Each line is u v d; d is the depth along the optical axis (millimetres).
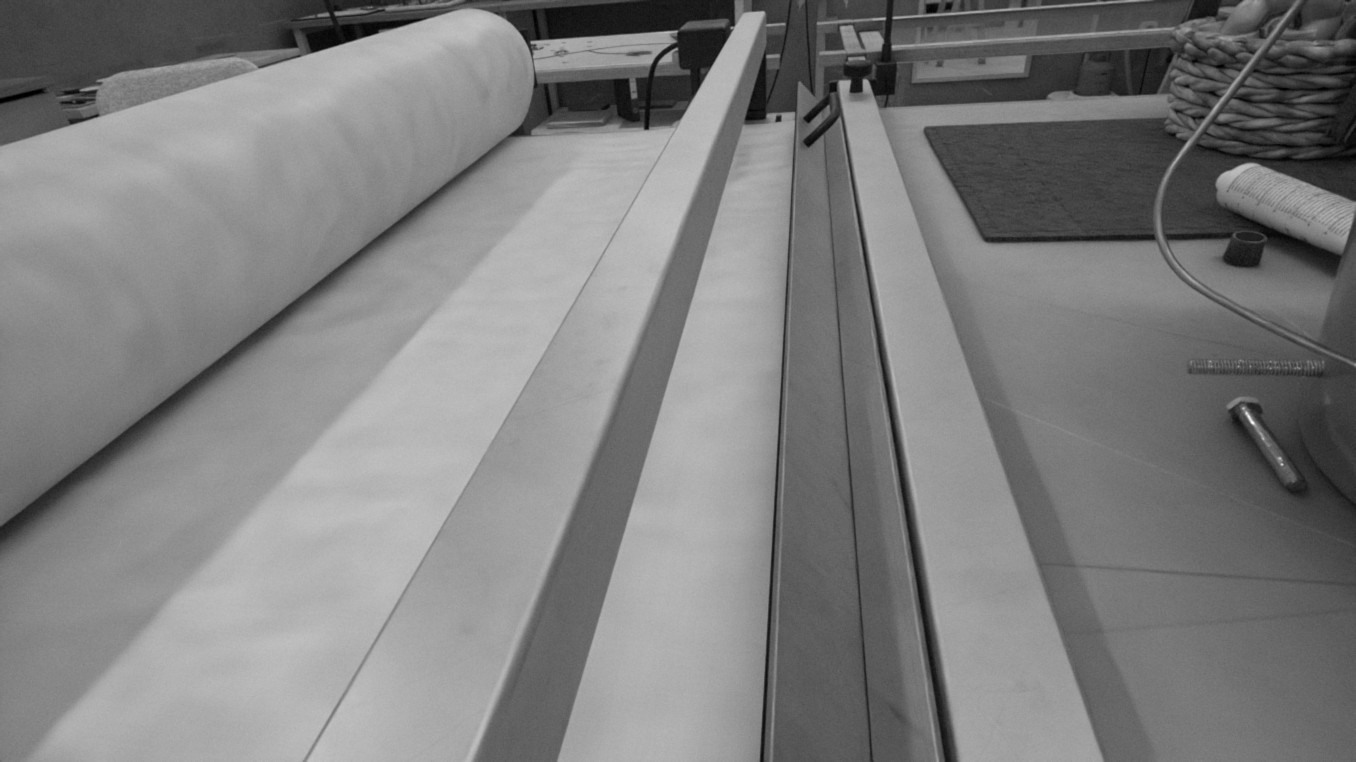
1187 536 290
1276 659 242
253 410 440
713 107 464
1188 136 680
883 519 275
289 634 290
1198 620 257
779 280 517
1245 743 220
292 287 520
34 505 378
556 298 530
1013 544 251
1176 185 600
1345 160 613
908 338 374
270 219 470
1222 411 354
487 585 138
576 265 579
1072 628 259
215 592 315
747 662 256
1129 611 263
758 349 439
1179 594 267
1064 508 309
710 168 369
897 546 259
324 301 569
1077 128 761
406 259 631
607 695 252
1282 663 241
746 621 271
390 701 118
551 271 577
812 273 448
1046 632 220
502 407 413
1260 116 614
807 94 862
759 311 481
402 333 510
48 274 337
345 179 546
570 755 235
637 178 761
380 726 115
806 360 356
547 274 573
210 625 299
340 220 551
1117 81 3785
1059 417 362
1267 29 616
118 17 2887
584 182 776
